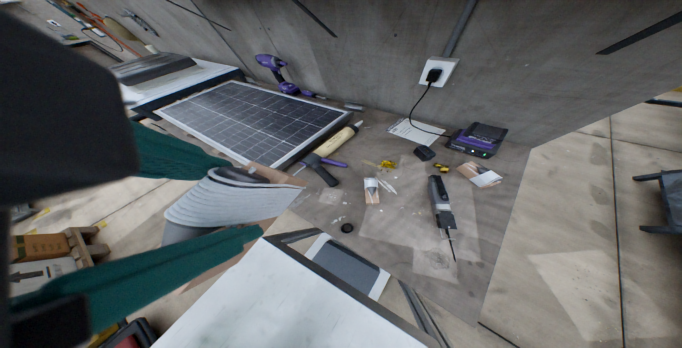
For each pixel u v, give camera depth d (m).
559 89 0.363
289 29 0.569
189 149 0.071
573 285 0.854
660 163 1.249
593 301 0.810
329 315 0.294
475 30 0.341
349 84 0.678
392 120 0.640
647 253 0.911
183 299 0.958
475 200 0.407
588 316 0.780
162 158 0.064
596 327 0.756
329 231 0.390
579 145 1.421
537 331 0.763
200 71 0.952
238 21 0.655
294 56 0.684
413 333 0.283
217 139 0.570
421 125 0.605
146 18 1.023
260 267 0.352
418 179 0.460
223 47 0.894
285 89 0.800
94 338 0.817
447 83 0.474
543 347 0.732
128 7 1.004
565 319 0.780
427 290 0.305
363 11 0.409
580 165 1.296
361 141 0.579
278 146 0.519
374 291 0.803
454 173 0.462
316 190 0.465
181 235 0.071
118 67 0.875
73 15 1.533
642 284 0.834
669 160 1.259
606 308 0.791
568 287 0.850
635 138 1.418
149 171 0.069
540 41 0.311
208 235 0.056
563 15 0.272
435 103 0.557
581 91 0.349
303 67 0.721
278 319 0.296
